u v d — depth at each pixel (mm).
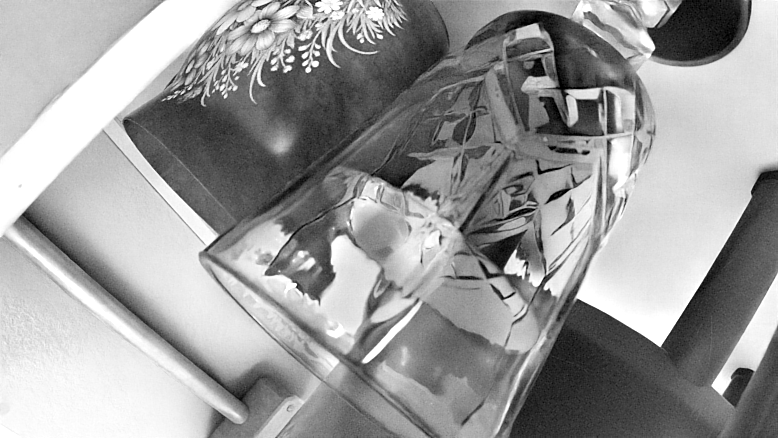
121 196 418
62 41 91
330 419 222
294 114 230
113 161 406
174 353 464
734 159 223
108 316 413
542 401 188
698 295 205
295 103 230
